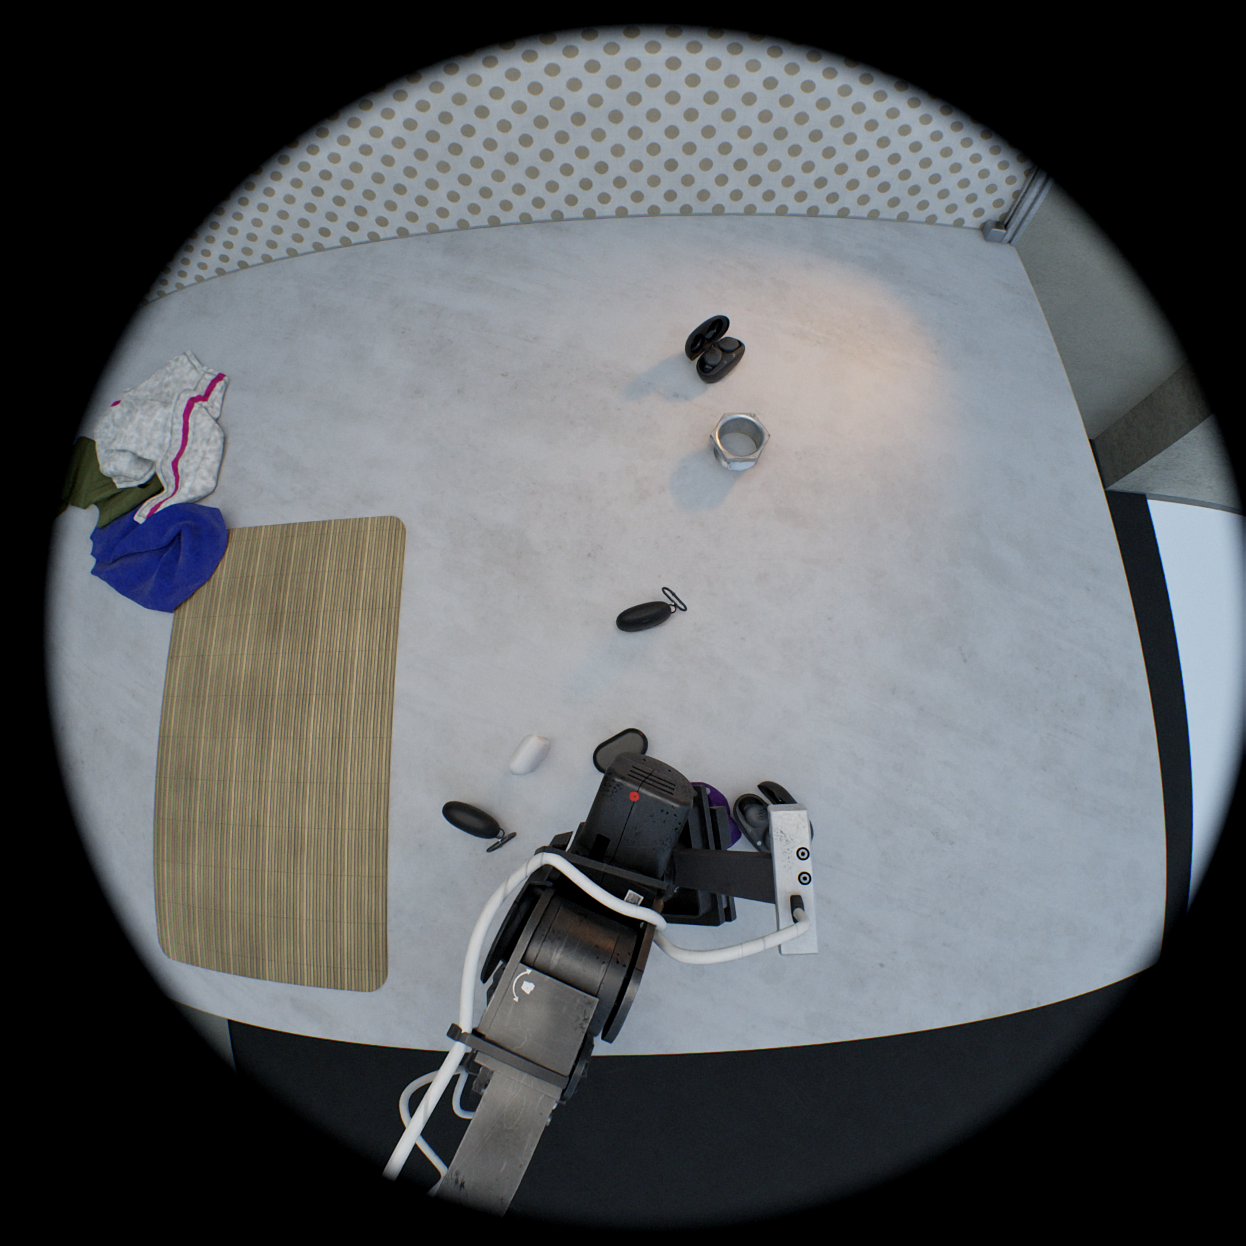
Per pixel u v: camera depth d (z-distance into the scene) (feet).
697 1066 4.299
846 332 2.386
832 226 2.553
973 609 2.073
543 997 0.769
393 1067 4.290
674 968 1.790
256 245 2.445
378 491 2.222
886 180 2.334
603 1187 4.023
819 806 1.911
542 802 1.926
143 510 2.134
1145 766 1.914
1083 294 3.644
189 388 2.274
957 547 2.134
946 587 2.095
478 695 2.018
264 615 2.088
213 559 2.140
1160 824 1.857
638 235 2.539
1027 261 3.455
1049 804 1.893
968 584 2.097
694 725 1.983
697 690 2.013
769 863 1.070
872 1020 1.734
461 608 2.098
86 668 2.057
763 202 2.497
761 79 1.866
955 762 1.938
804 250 2.509
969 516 2.166
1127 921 1.774
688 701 2.004
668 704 2.002
